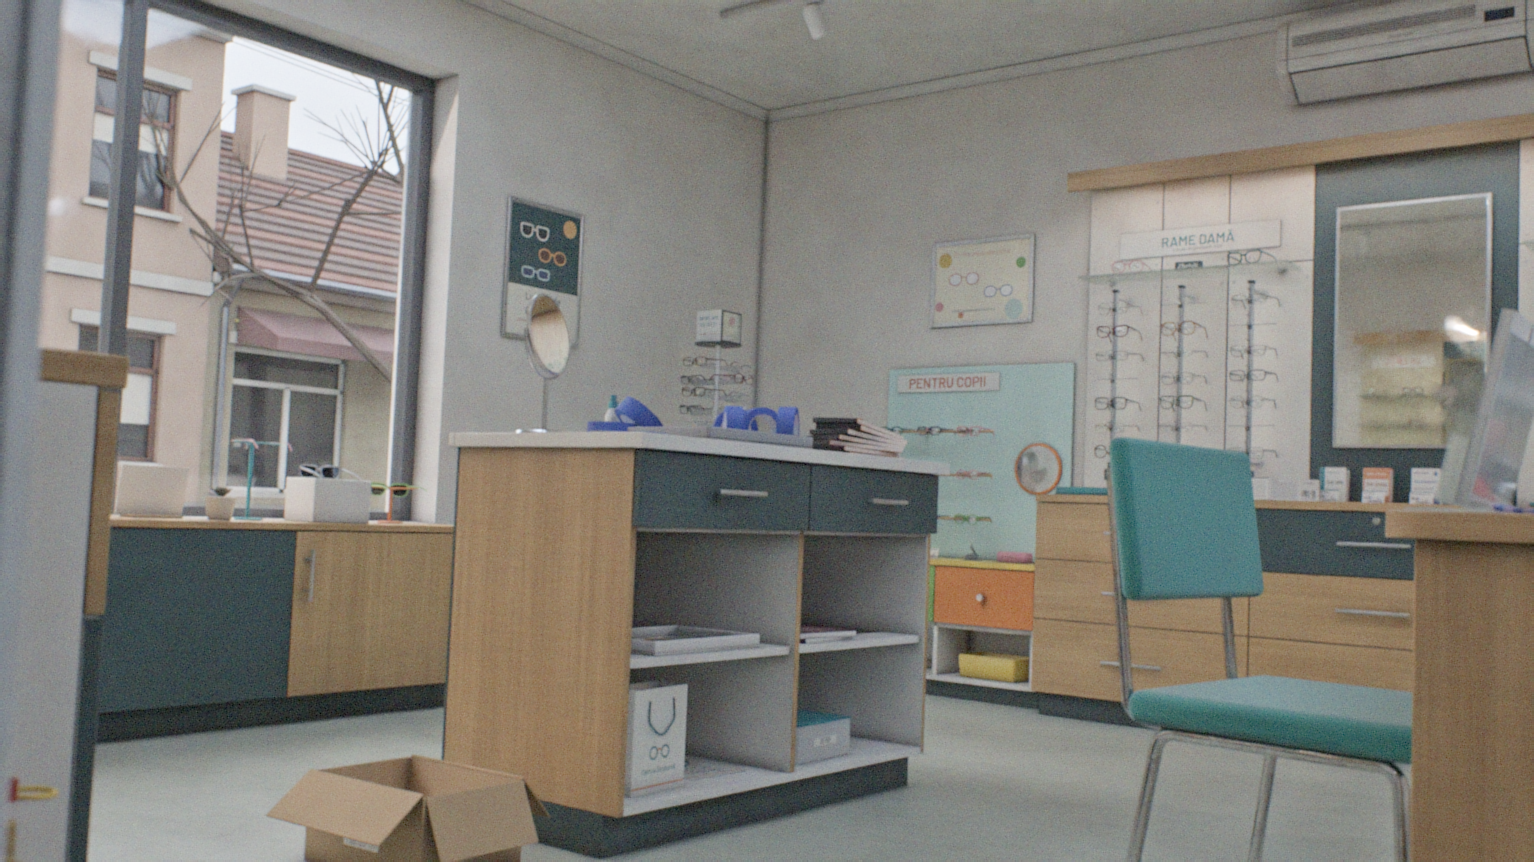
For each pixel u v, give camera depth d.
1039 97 5.762
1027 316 5.718
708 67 6.001
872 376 6.179
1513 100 4.659
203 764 3.588
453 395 5.163
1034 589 5.156
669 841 2.954
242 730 4.122
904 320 6.095
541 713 2.920
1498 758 1.413
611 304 5.822
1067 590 5.074
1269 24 5.176
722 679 3.359
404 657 4.564
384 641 4.502
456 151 5.178
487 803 2.603
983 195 5.894
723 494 2.943
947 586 5.522
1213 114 5.297
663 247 6.077
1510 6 4.493
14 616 0.499
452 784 2.813
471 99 5.235
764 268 6.604
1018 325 5.748
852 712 3.803
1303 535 4.571
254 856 2.704
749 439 3.084
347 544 4.393
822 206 6.417
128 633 3.835
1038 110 5.761
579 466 2.902
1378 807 3.655
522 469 3.009
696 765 3.251
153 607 3.891
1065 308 5.622
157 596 3.900
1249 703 1.945
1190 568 2.182
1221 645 4.713
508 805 2.640
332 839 2.641
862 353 6.221
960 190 5.966
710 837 3.015
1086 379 5.543
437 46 5.110
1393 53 4.714
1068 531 5.088
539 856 2.793
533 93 5.481
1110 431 5.302
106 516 1.165
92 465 1.158
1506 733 1.410
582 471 2.895
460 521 3.124
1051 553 5.124
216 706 4.110
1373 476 4.737
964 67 5.862
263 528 4.157
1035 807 3.475
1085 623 5.022
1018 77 5.830
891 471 3.628
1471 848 1.423
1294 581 4.579
